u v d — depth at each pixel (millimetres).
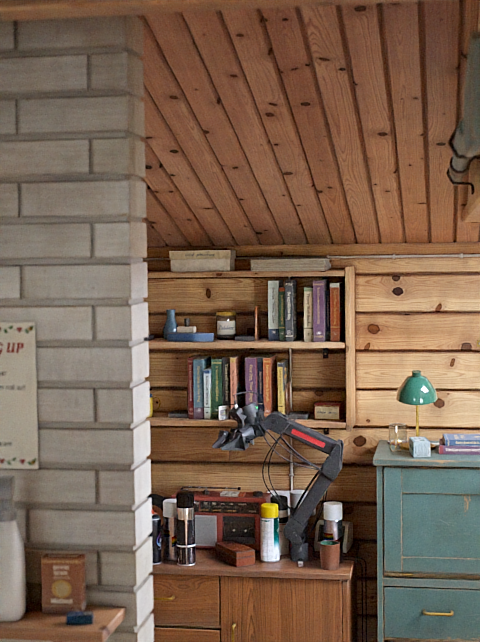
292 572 3934
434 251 4219
